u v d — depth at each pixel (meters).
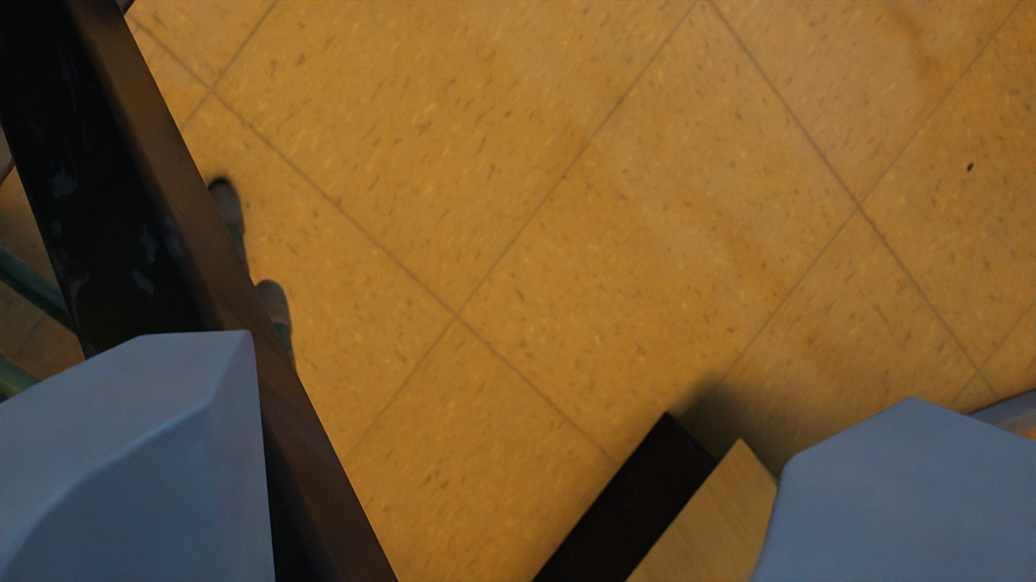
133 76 0.336
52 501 0.129
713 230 1.533
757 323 1.618
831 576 0.118
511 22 1.324
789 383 1.681
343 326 1.383
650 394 1.593
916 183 1.633
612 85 1.400
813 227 1.594
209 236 0.301
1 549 0.122
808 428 1.728
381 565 0.254
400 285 1.392
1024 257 1.766
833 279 1.641
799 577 0.117
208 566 0.151
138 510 0.140
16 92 0.336
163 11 1.181
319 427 0.276
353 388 1.419
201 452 0.148
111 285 0.290
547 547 1.624
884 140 1.585
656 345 1.567
